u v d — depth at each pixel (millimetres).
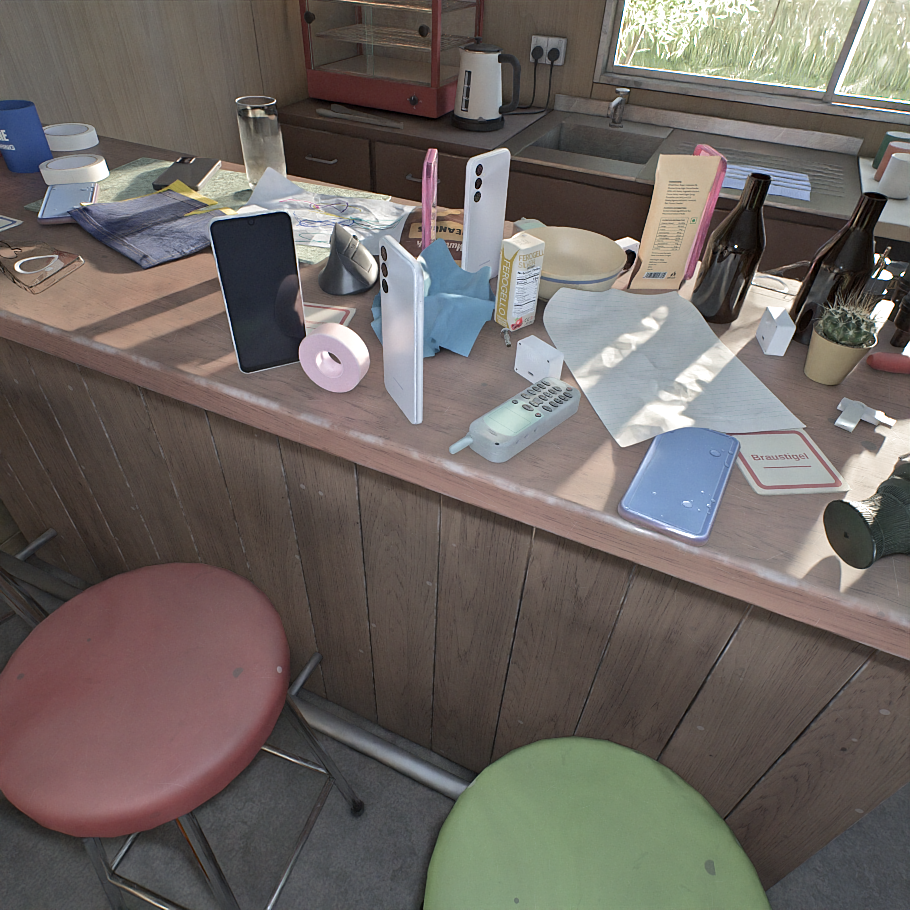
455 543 923
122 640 773
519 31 2174
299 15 2103
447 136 1944
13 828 1265
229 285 607
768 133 2036
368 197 1082
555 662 998
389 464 615
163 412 1045
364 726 1451
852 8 12601
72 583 1714
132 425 1113
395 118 2080
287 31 2076
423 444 600
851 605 484
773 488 572
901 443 633
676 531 515
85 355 728
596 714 1038
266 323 650
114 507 1352
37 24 1385
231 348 713
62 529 1559
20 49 1369
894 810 1362
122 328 735
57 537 1608
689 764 1011
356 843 1270
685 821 645
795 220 1636
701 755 982
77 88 1507
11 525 1704
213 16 1795
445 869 607
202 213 975
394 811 1318
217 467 1077
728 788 1005
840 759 850
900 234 1542
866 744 811
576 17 2081
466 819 640
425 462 591
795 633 749
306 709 1251
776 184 1720
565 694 1042
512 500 572
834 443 629
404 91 2042
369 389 664
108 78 1569
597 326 785
